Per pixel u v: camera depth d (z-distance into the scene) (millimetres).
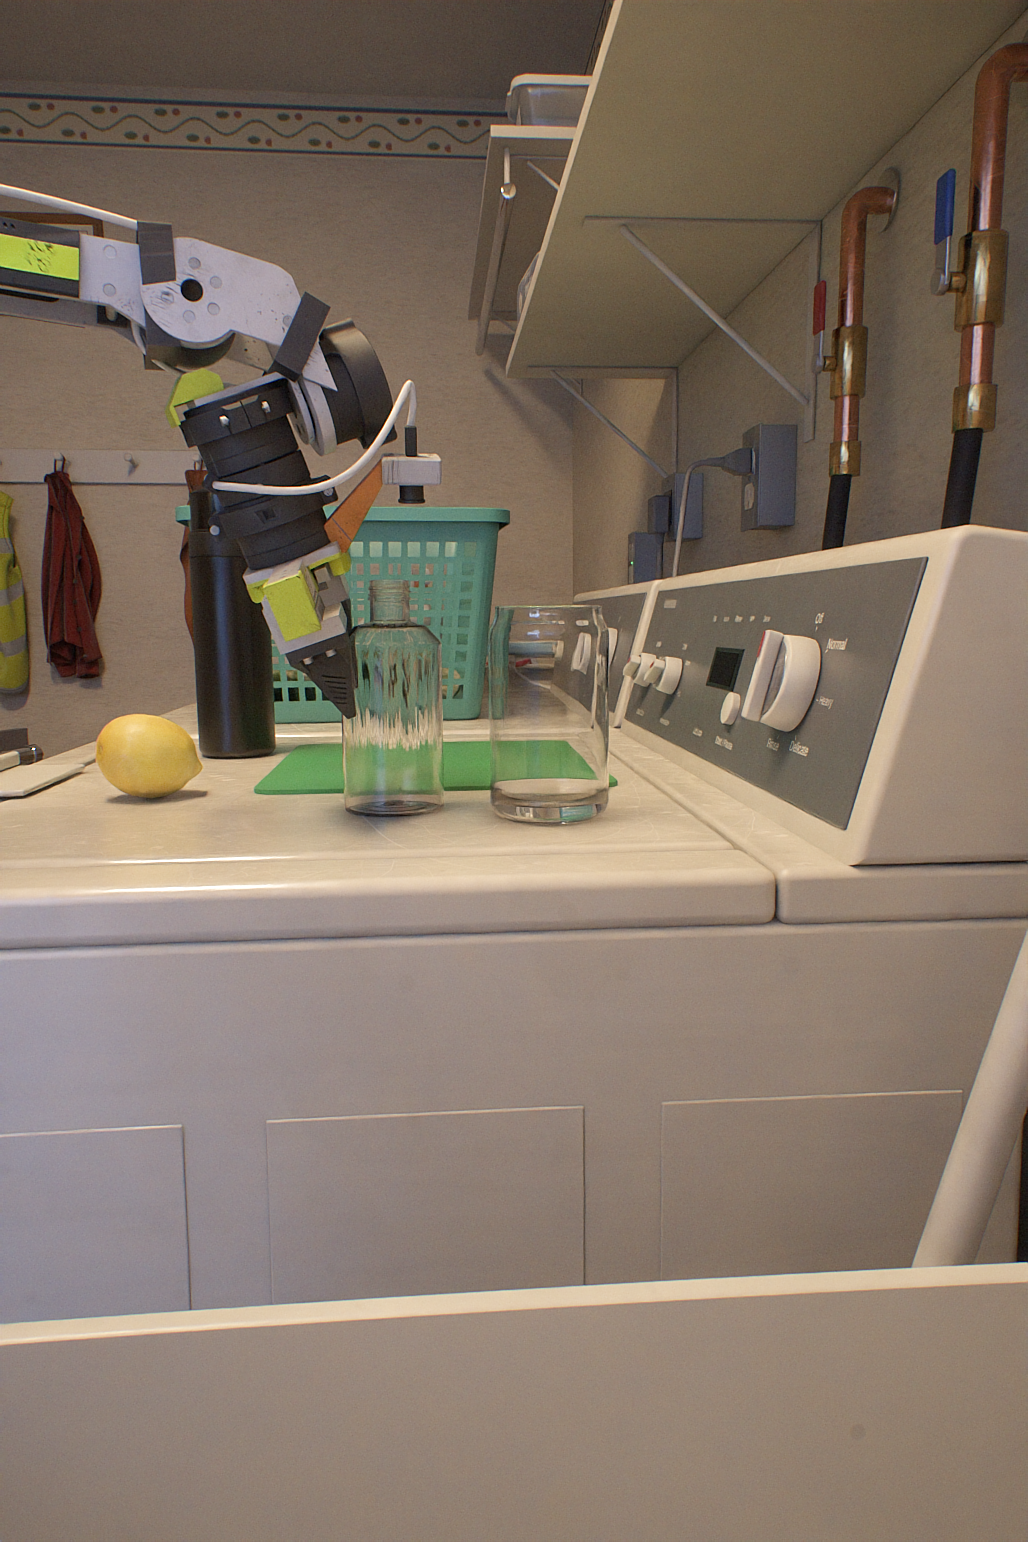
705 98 873
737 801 750
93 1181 535
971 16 762
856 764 569
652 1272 568
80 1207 536
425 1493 289
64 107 2883
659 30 773
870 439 1026
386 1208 550
